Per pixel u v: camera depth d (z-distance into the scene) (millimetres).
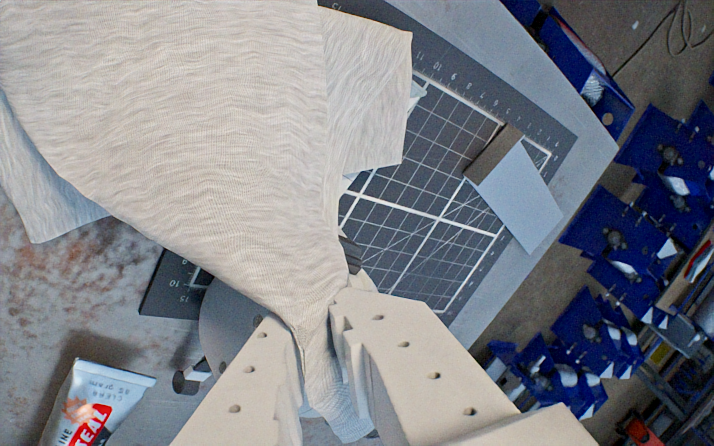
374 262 240
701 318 2348
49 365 179
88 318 178
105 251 167
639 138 1980
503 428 58
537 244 308
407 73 173
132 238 171
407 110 181
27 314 162
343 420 111
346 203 210
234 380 87
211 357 184
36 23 102
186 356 215
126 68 119
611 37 1570
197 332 211
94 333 183
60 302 168
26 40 101
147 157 109
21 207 134
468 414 76
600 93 1219
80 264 164
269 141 117
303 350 97
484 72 208
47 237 146
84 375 176
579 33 1477
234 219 103
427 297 279
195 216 103
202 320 193
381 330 96
